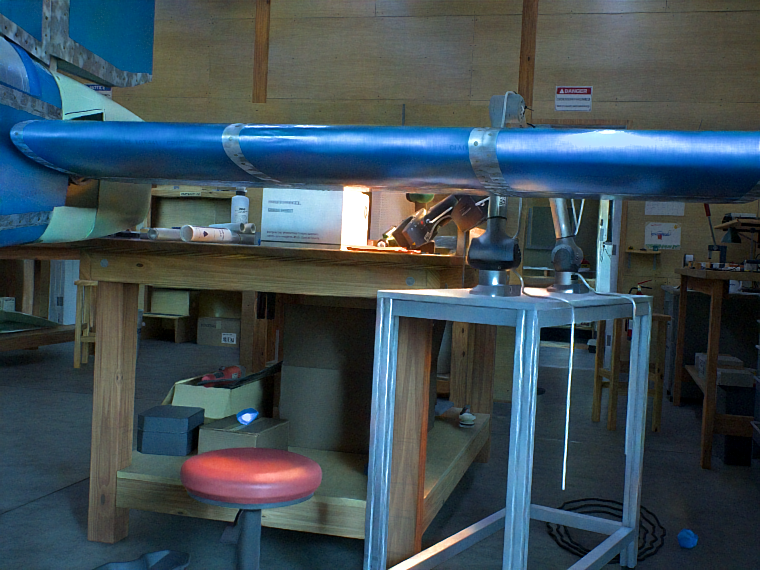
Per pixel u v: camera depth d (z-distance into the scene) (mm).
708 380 4083
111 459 2689
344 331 3051
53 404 4847
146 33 1977
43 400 4948
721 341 5951
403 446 2468
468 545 2507
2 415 4492
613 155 1133
